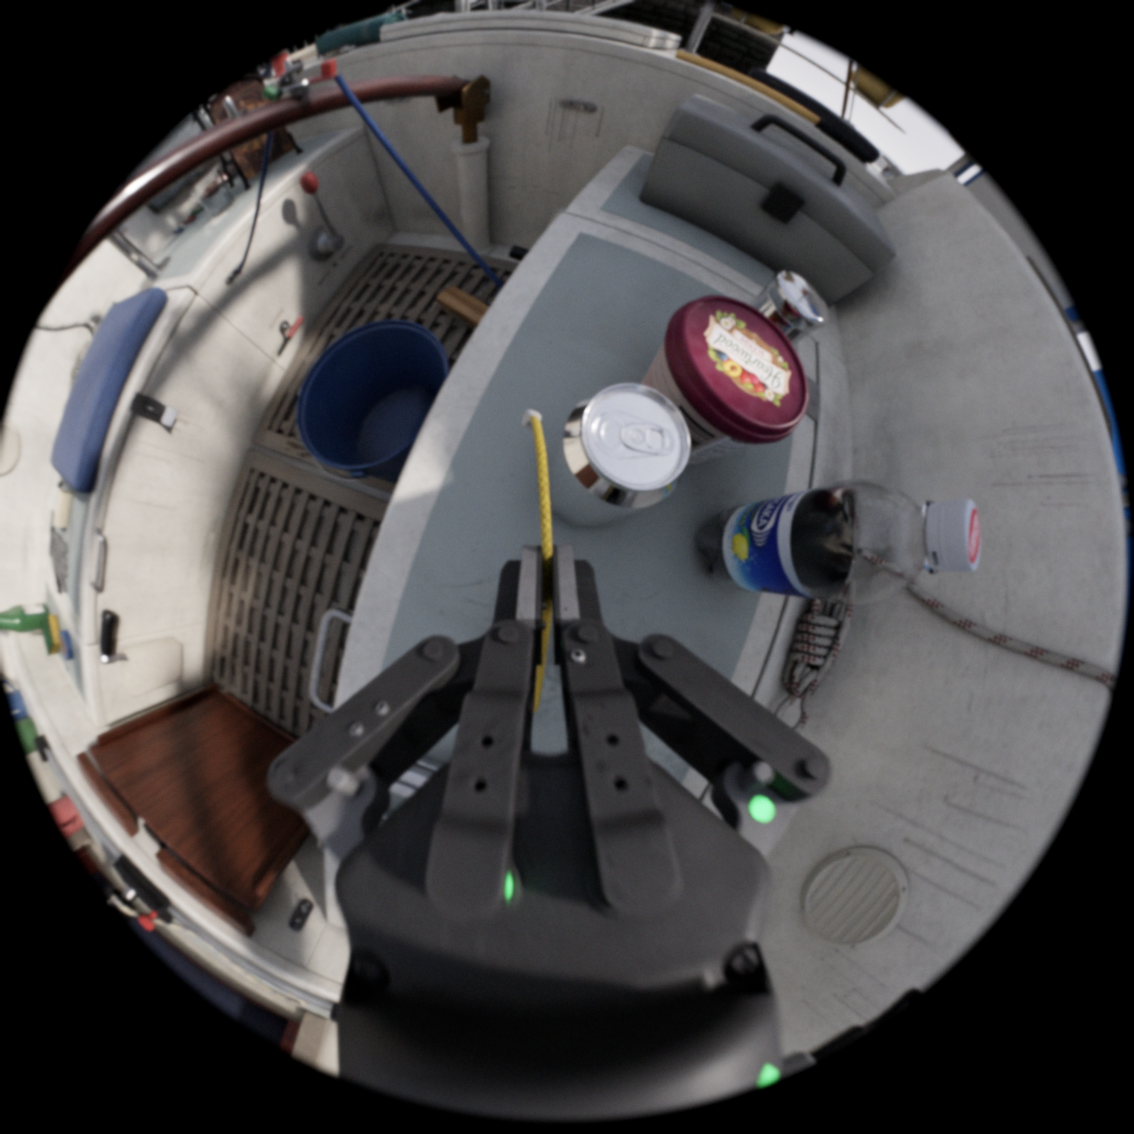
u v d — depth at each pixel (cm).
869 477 29.3
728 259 30.6
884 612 24.8
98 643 19.6
